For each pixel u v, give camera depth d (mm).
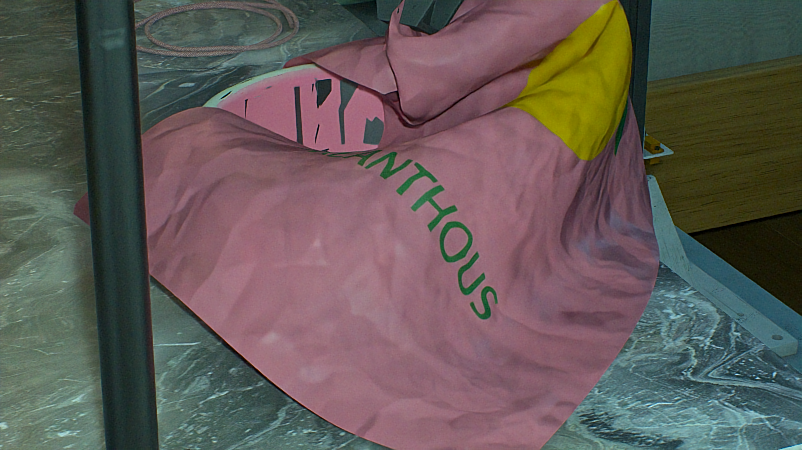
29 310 843
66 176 971
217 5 1199
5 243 902
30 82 1087
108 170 622
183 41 1148
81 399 775
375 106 955
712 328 830
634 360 805
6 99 1064
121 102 614
